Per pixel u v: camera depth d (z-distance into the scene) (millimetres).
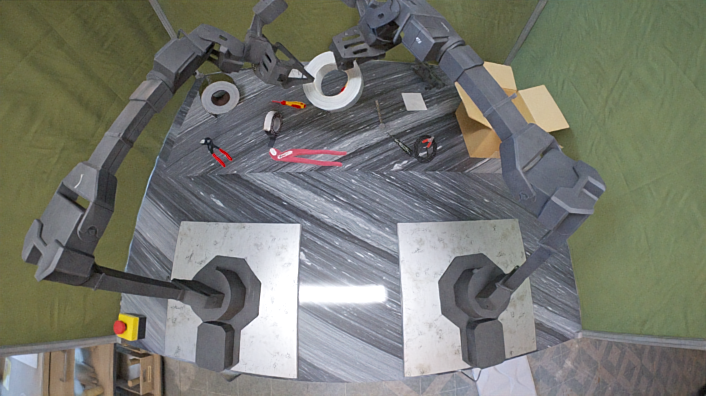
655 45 237
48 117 272
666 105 247
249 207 614
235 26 678
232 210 610
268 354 454
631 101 333
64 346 262
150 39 549
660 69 242
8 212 196
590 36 404
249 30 284
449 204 629
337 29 746
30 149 238
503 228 587
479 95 227
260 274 531
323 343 482
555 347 1051
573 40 466
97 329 375
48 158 284
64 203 136
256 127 726
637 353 936
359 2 299
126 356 859
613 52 351
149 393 794
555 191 181
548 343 462
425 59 241
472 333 442
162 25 582
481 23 674
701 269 183
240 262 532
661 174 280
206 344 408
